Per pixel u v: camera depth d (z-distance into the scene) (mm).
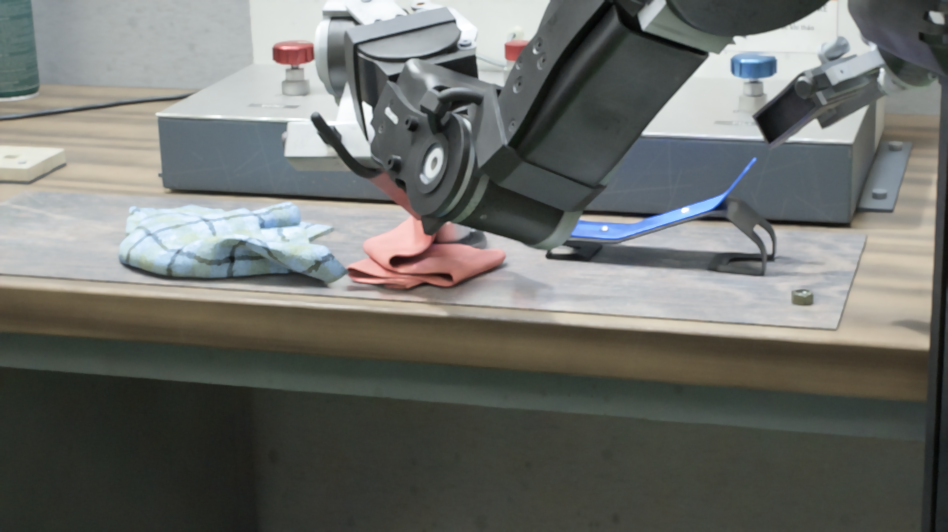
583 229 1405
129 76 2044
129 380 1801
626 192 1498
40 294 1386
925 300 1292
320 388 1406
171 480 1904
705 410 1324
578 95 956
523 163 985
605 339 1269
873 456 1933
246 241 1356
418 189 1036
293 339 1337
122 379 1787
